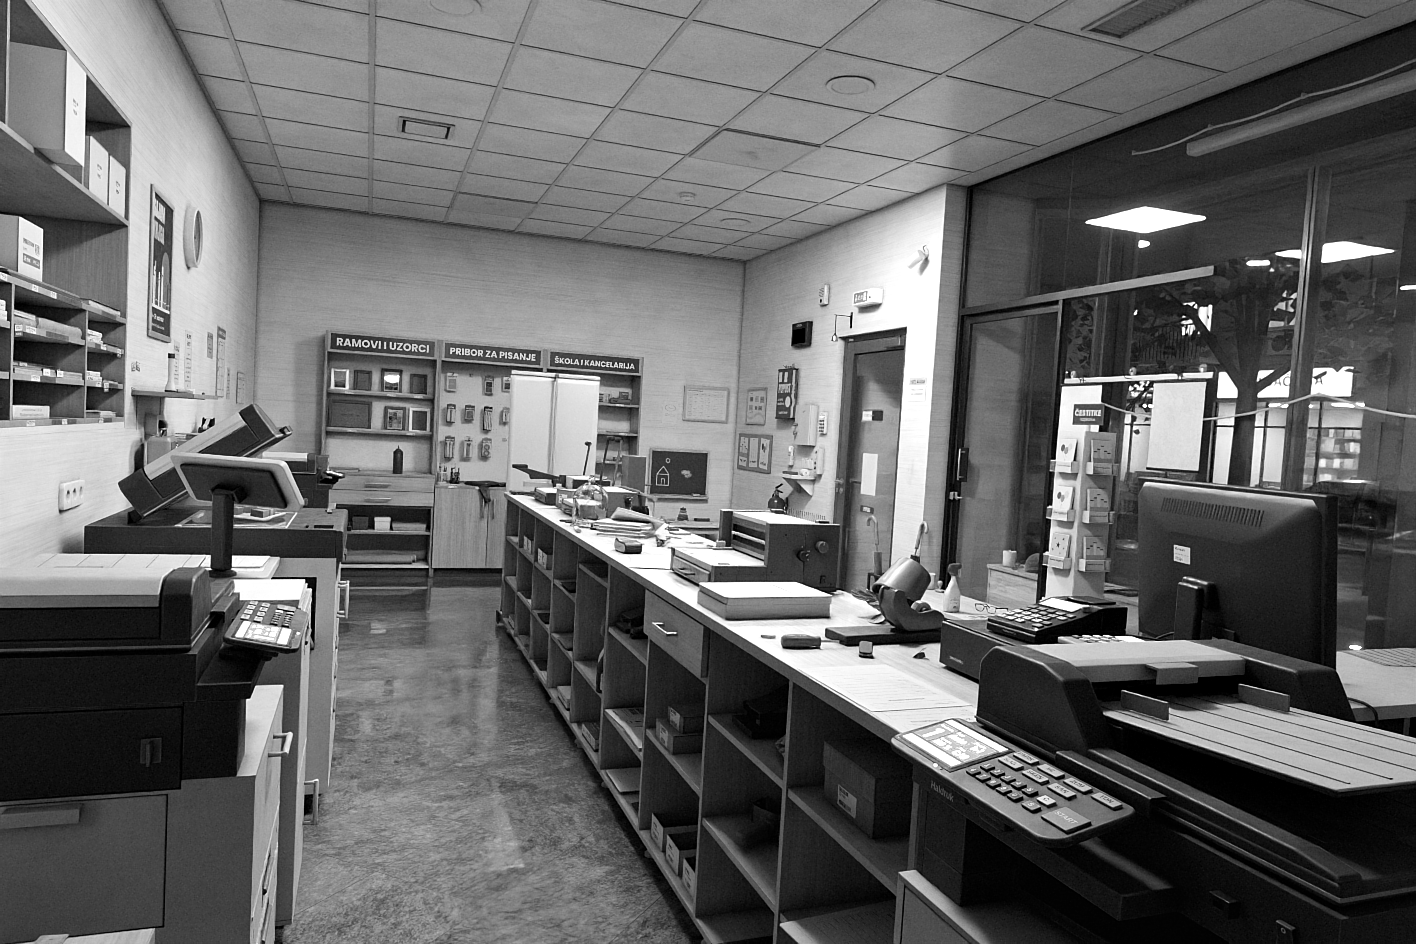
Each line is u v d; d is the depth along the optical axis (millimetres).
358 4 3849
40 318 2735
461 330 8267
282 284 7750
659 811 3023
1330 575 1650
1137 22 3603
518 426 6253
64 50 2833
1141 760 1232
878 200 6511
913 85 4373
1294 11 3443
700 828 2476
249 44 4335
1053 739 1278
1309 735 1186
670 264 8884
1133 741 1311
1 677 1559
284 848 2348
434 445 7965
